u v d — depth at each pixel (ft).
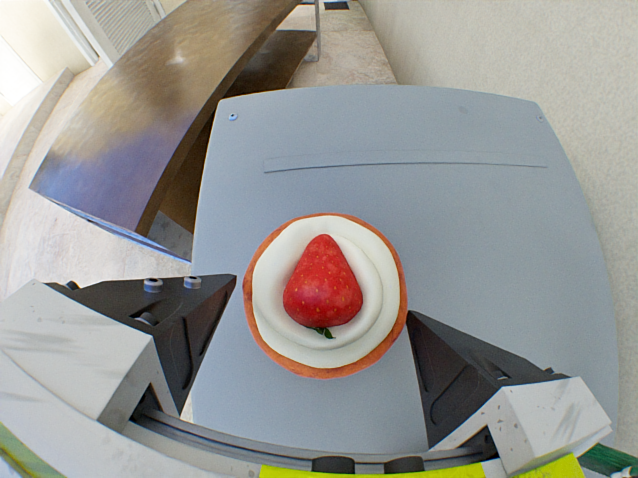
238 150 0.624
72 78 4.911
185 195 2.341
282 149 0.615
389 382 0.430
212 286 0.277
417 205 0.547
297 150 0.611
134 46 2.090
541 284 0.465
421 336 0.308
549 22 0.706
